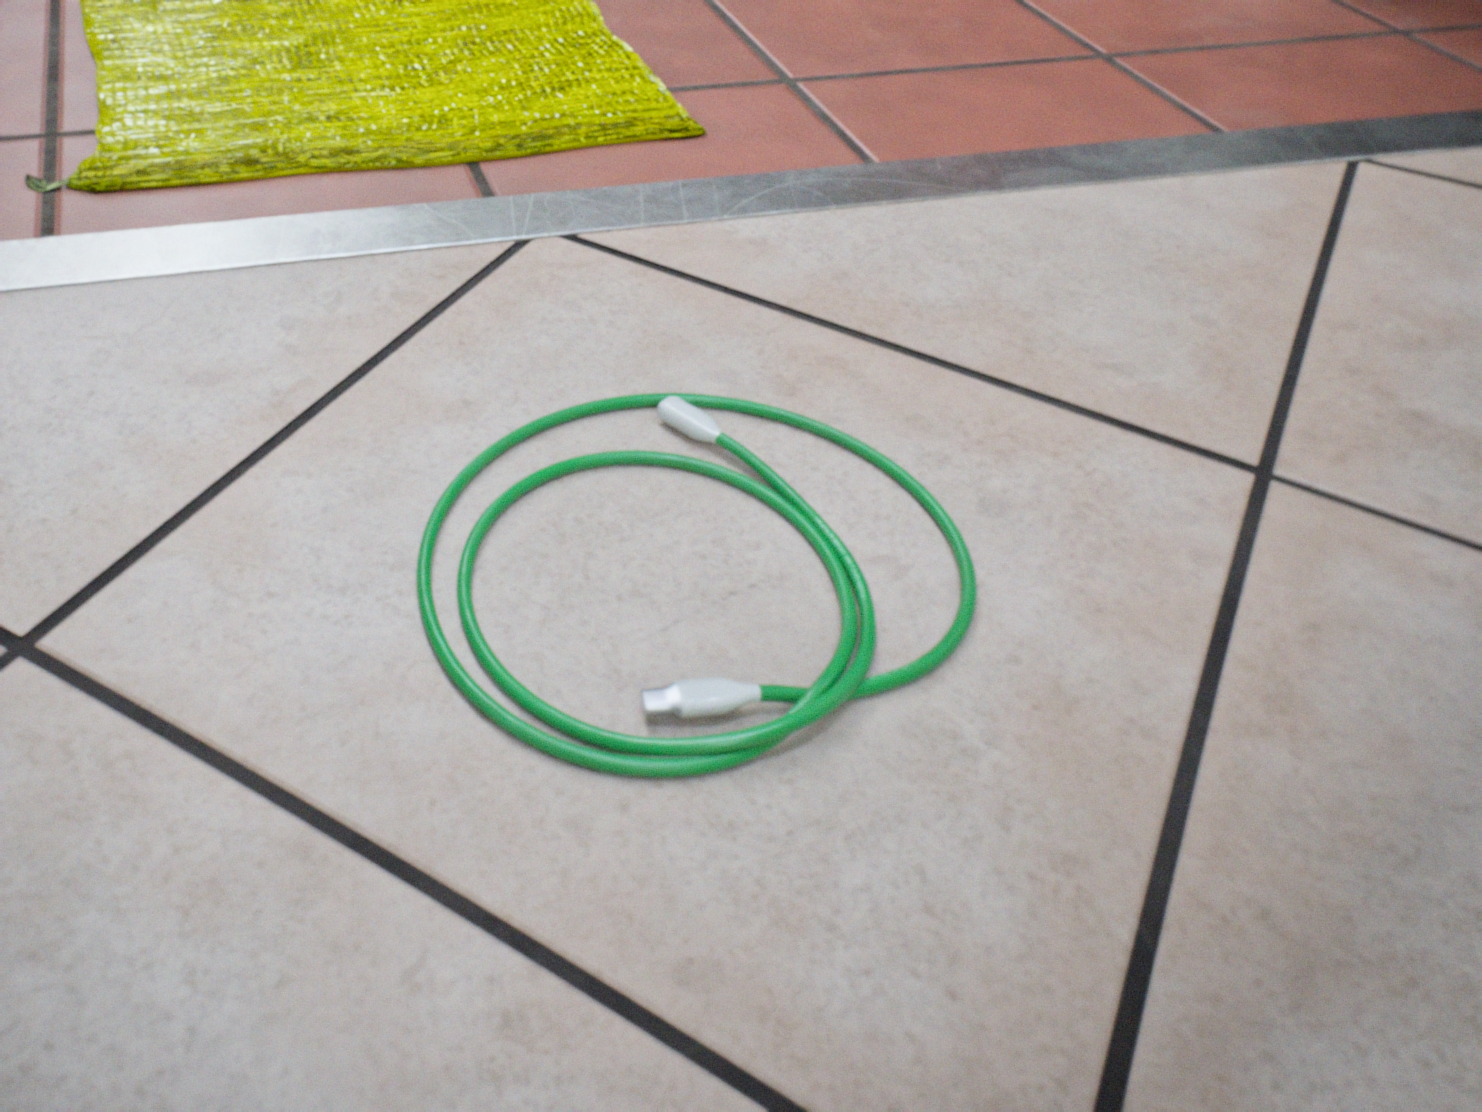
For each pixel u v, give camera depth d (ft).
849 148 2.524
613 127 2.531
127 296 2.033
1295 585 1.639
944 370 1.958
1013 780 1.392
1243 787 1.403
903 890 1.287
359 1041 1.157
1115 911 1.284
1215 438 1.860
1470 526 1.743
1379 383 1.982
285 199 2.287
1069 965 1.240
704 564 1.614
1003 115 2.665
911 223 2.303
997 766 1.404
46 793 1.337
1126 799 1.382
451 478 1.721
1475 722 1.491
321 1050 1.150
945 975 1.225
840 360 1.966
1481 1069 1.195
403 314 2.018
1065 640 1.547
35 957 1.208
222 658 1.474
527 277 2.115
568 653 1.495
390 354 1.942
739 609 1.559
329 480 1.710
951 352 1.995
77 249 2.125
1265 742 1.450
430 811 1.330
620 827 1.324
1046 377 1.955
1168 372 1.980
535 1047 1.158
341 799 1.338
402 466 1.737
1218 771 1.416
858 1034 1.179
